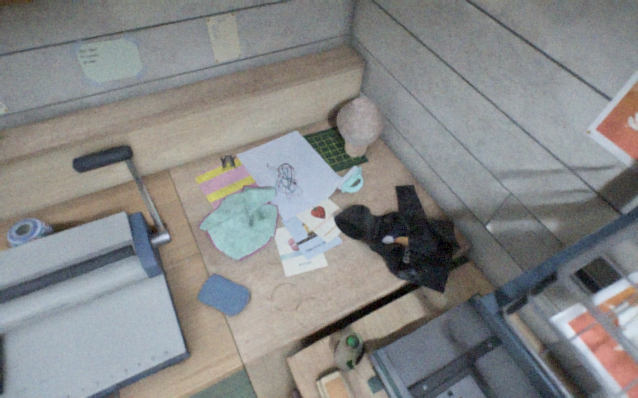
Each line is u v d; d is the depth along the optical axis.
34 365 0.723
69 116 0.933
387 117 1.160
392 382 0.758
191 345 0.810
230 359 0.797
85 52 0.857
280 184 1.085
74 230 0.814
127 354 0.745
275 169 1.120
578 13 0.586
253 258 0.942
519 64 0.705
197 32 0.947
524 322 0.927
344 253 0.966
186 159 1.104
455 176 0.974
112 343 0.755
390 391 0.762
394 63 1.036
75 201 1.011
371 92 1.191
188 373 0.776
